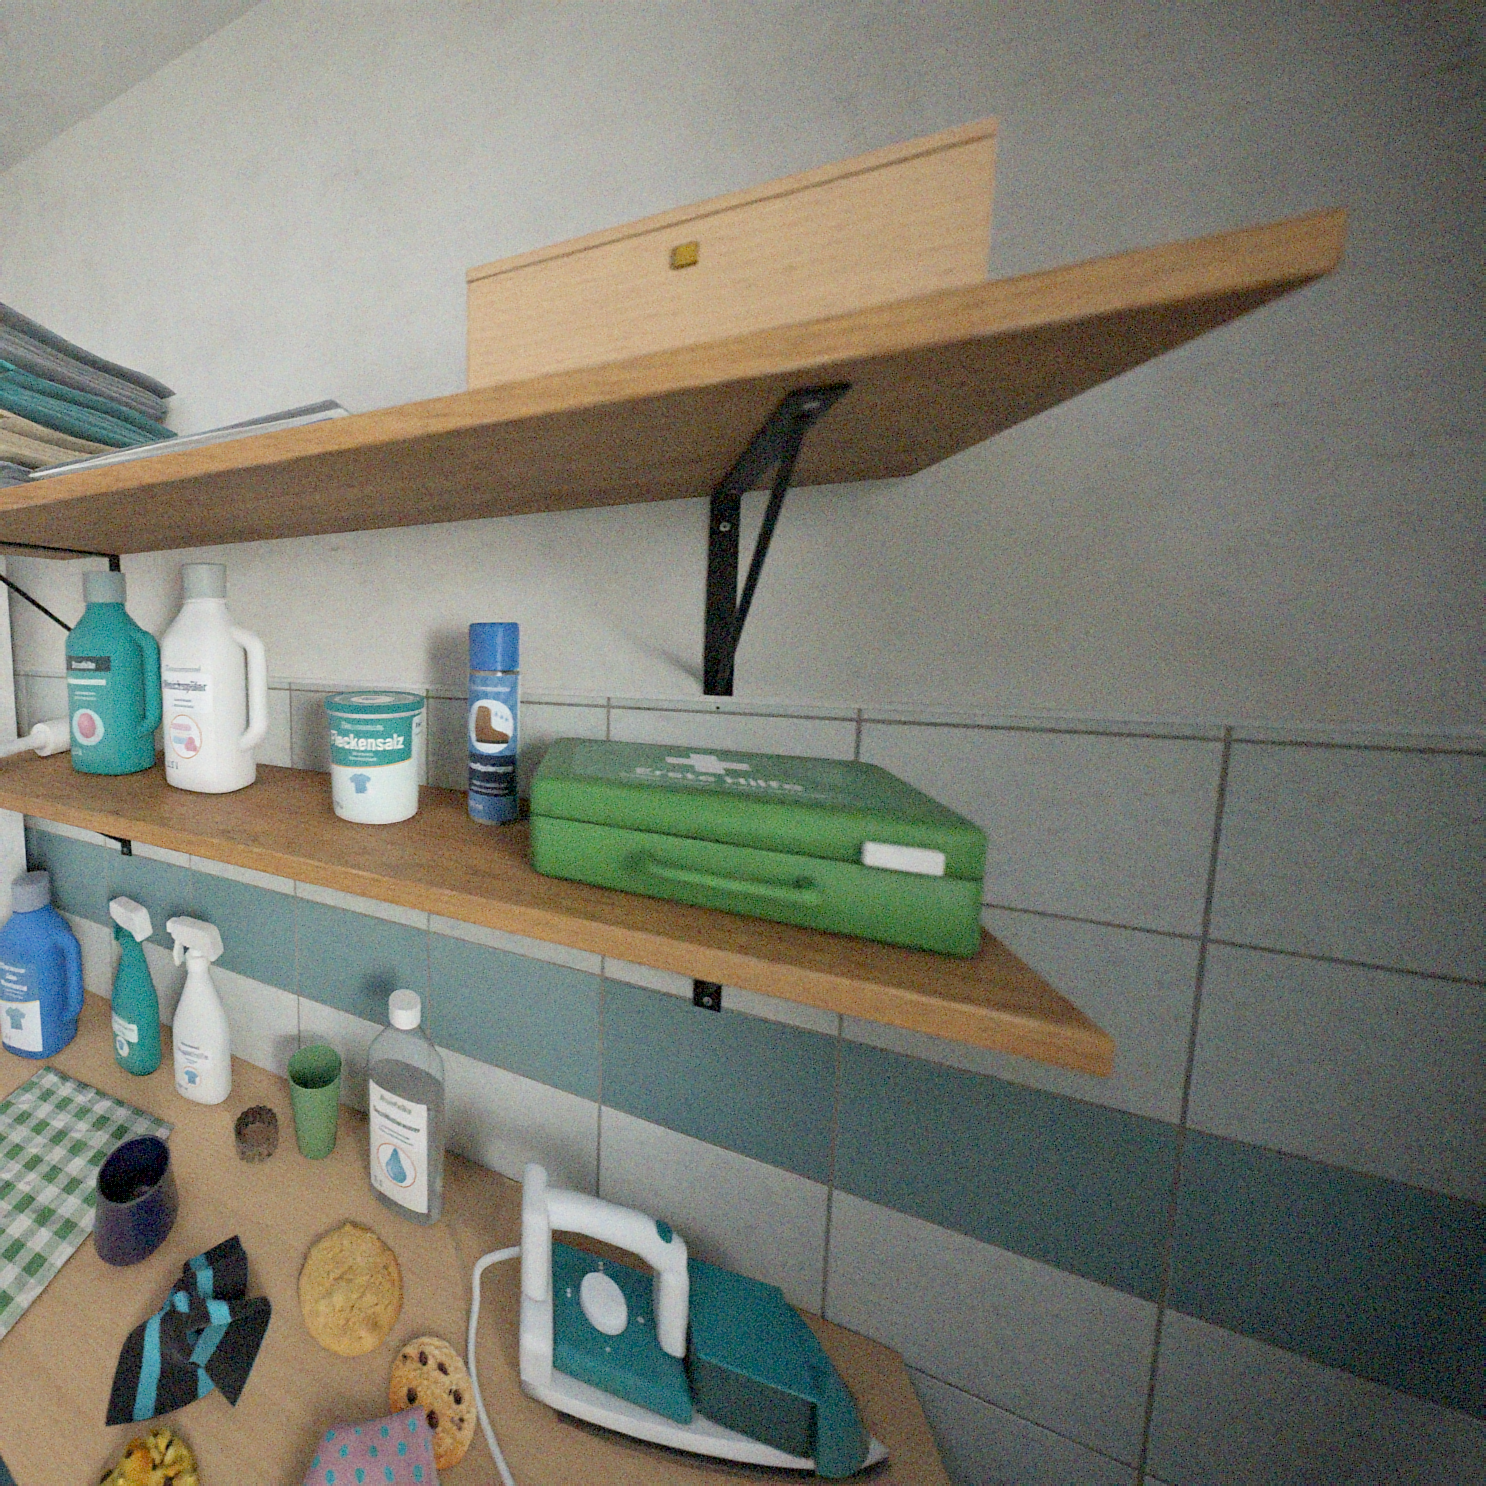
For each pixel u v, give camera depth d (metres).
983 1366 0.465
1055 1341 0.443
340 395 0.674
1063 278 0.206
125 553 0.853
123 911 0.800
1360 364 0.346
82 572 0.918
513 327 0.354
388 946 0.699
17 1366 0.489
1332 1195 0.374
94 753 0.712
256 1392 0.470
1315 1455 0.386
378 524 0.628
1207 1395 0.408
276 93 0.680
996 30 0.405
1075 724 0.411
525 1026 0.625
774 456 0.367
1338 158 0.344
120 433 0.703
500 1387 0.471
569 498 0.506
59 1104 0.747
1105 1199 0.424
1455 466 0.334
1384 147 0.336
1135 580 0.396
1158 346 0.228
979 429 0.330
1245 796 0.377
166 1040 0.868
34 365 0.611
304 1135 0.667
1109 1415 0.432
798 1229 0.519
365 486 0.447
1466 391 0.331
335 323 0.669
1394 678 0.350
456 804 0.583
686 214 0.310
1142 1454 0.427
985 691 0.436
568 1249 0.533
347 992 0.734
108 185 0.821
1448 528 0.337
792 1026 0.509
